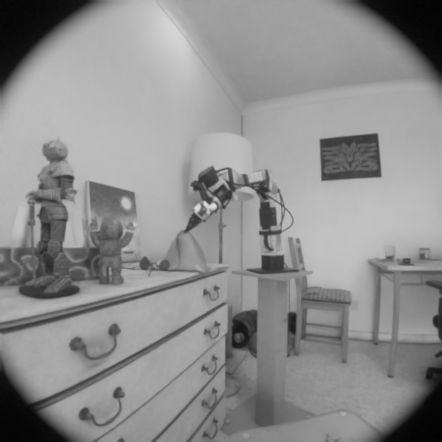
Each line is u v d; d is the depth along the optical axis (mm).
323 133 2185
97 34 834
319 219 2165
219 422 815
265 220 1033
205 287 732
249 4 1263
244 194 1526
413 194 1854
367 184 2012
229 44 1616
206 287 738
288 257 2261
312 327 2124
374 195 1984
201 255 743
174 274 629
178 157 1407
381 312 1907
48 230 383
